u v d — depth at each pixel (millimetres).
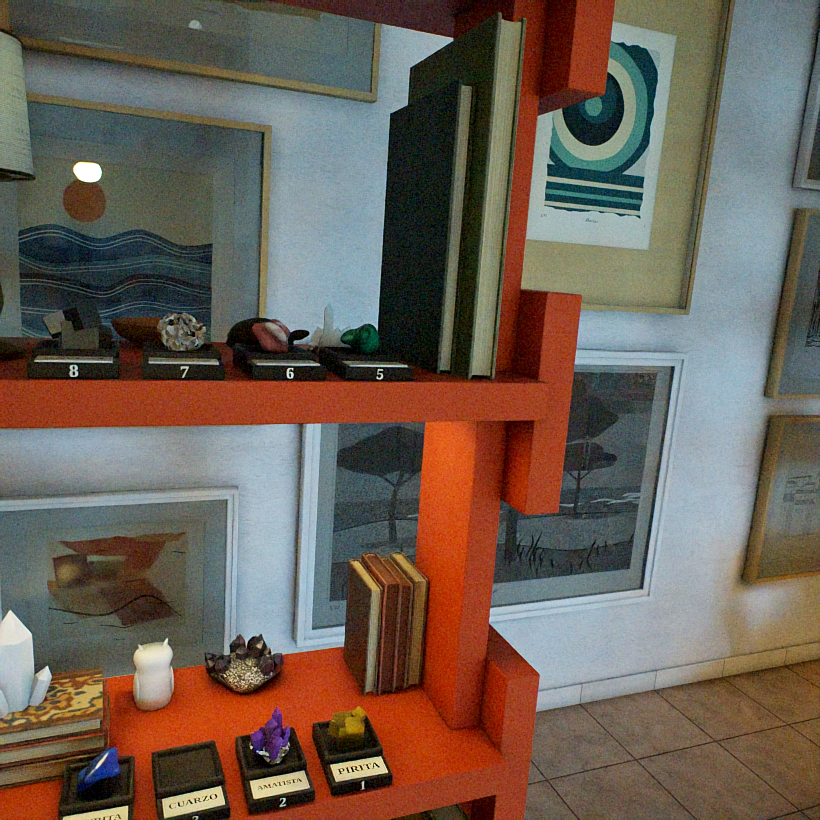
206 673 972
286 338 700
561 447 800
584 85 721
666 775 2305
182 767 772
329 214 1976
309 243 1973
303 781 762
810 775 2352
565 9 718
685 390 2557
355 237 2015
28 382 573
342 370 682
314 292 2005
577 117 2153
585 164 2196
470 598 860
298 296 1991
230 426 1996
